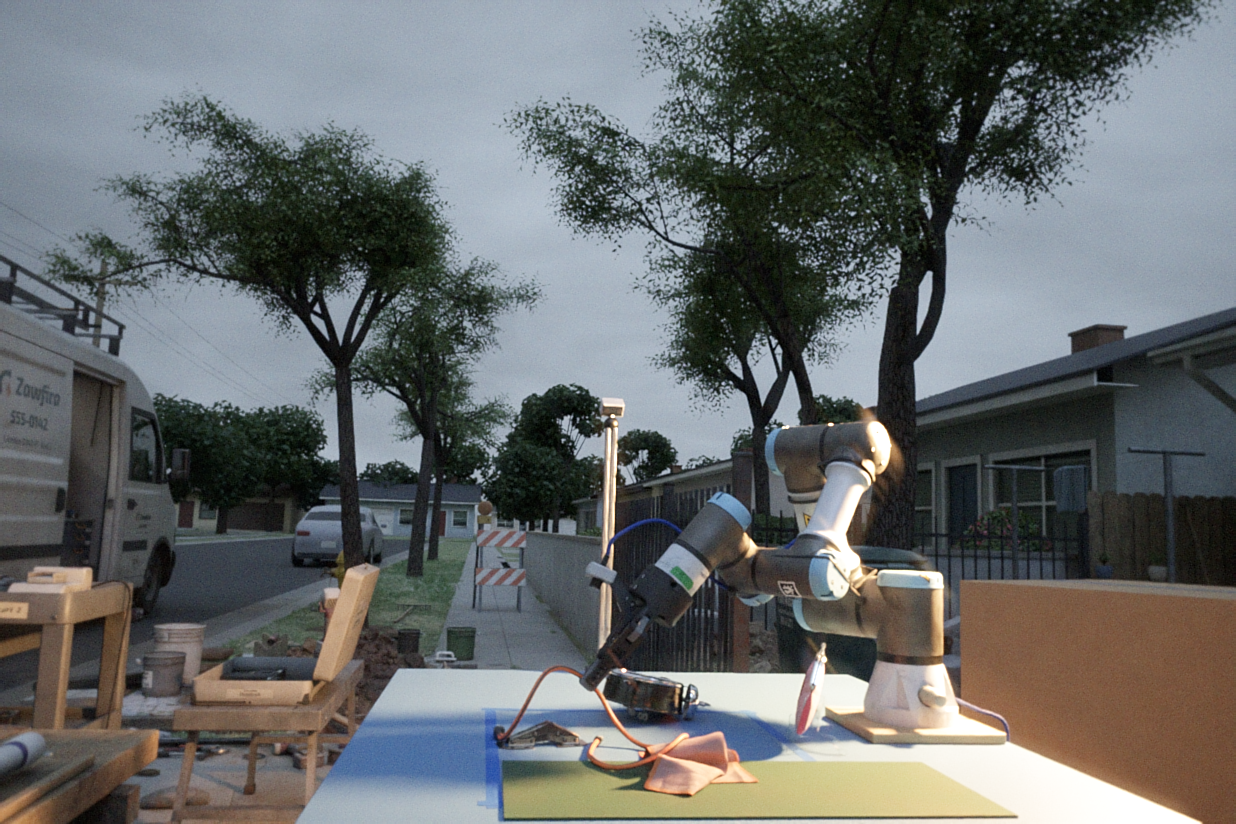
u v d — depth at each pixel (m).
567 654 7.855
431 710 1.356
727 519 1.239
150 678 5.467
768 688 1.650
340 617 2.789
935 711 1.275
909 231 6.286
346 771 1.009
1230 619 2.371
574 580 9.560
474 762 1.066
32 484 7.063
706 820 0.879
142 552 9.462
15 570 6.869
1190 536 8.333
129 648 7.460
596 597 7.775
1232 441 10.585
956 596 8.187
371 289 8.995
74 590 2.467
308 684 2.760
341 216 8.648
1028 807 0.959
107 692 2.622
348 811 0.870
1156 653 2.506
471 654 7.335
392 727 1.234
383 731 1.209
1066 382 10.450
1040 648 2.768
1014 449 12.332
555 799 0.921
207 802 3.416
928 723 1.271
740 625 3.804
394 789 0.947
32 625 2.572
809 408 7.565
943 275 6.080
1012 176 6.135
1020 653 2.818
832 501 1.263
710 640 4.168
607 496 1.774
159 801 3.344
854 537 7.880
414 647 7.652
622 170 6.841
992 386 14.353
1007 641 2.855
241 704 2.724
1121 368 10.488
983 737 1.249
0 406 6.603
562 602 10.732
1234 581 8.341
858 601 1.355
